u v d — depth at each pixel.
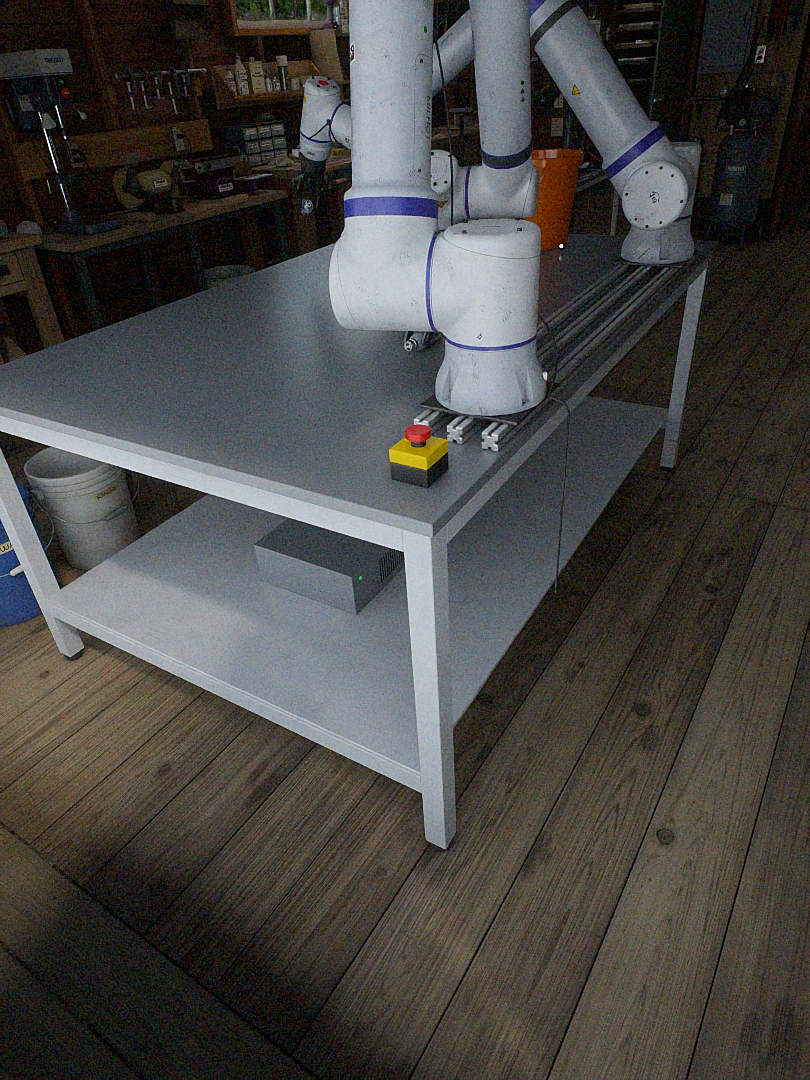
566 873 1.433
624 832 1.500
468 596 1.814
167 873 1.488
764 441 2.905
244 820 1.582
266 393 1.458
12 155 3.430
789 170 5.583
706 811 1.529
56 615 1.936
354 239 1.155
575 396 1.457
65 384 1.579
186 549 2.080
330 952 1.334
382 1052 1.194
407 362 1.557
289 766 1.698
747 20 5.083
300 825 1.563
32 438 1.507
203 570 1.985
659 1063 1.156
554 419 1.379
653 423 2.574
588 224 6.731
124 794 1.661
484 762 1.672
